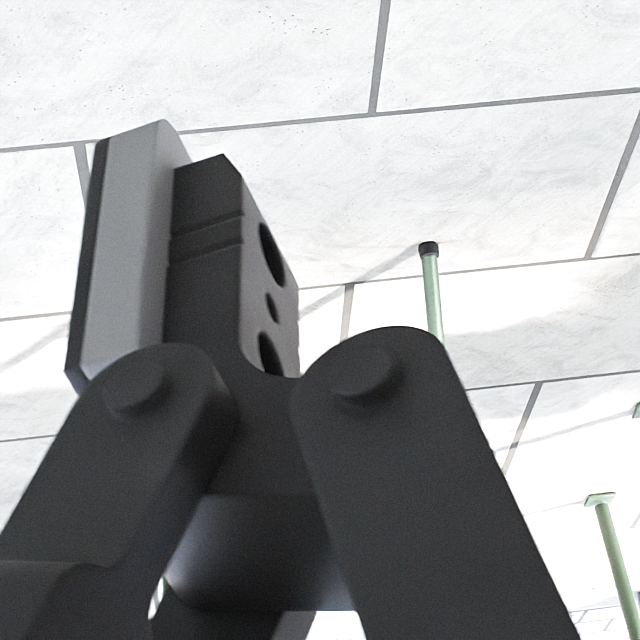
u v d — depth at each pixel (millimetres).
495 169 2002
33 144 1815
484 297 2318
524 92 1856
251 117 1826
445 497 114
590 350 2537
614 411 2782
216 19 1657
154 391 131
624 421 2830
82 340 144
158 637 142
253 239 158
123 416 132
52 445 133
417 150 1937
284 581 136
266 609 139
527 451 2897
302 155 1912
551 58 1802
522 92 1855
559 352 2527
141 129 167
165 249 156
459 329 2402
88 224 157
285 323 160
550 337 2472
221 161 165
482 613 106
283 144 1885
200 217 159
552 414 2756
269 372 154
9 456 2603
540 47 1780
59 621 114
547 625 103
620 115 1930
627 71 1846
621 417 2812
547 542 3396
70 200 1934
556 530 3333
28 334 2231
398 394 123
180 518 127
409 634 106
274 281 161
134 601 122
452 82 1817
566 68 1823
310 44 1717
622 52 1810
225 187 161
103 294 148
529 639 103
